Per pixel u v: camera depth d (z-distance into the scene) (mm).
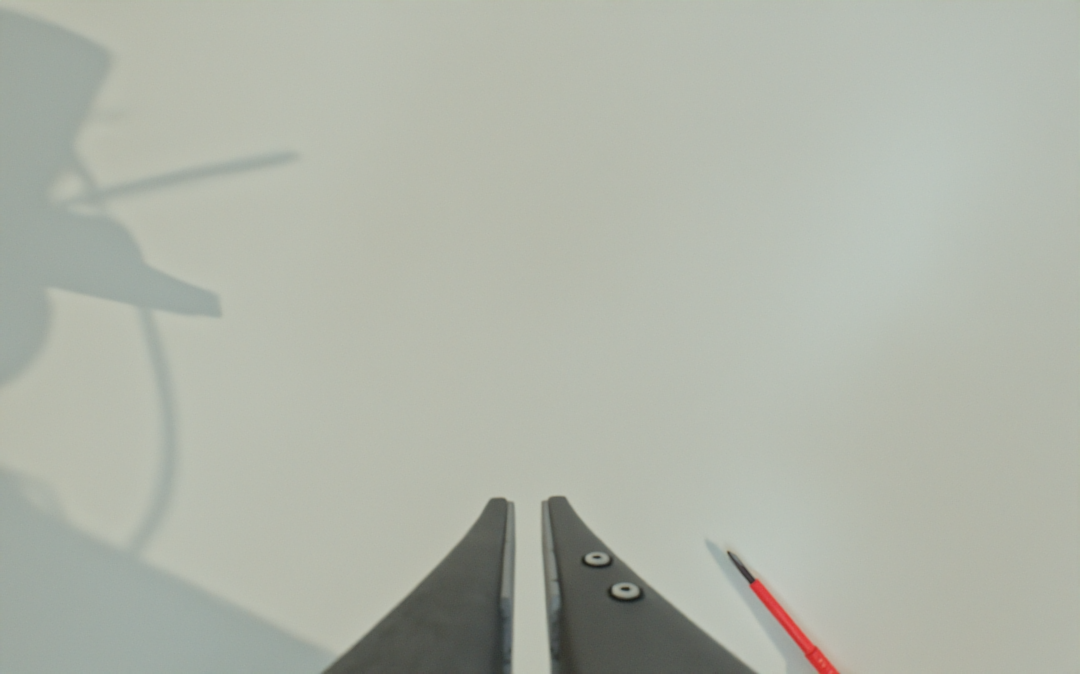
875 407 203
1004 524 193
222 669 261
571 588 69
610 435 223
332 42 254
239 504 261
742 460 212
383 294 246
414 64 245
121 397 277
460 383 238
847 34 207
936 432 198
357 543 247
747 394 212
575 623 61
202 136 269
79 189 285
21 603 289
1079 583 188
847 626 203
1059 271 191
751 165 213
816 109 209
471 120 239
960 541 196
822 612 205
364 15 251
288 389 256
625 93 224
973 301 196
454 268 239
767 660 209
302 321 255
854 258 205
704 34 218
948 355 198
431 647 56
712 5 218
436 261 241
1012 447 193
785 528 208
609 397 224
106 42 283
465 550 79
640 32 224
